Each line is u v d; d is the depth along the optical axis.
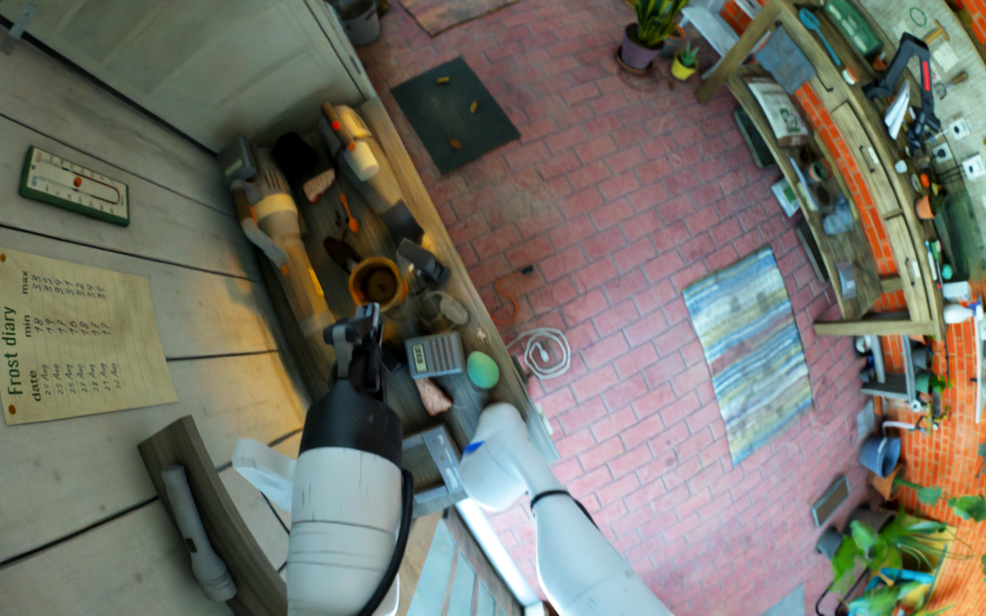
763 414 1.502
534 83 1.641
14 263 0.158
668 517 1.501
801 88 1.294
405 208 0.731
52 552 0.097
